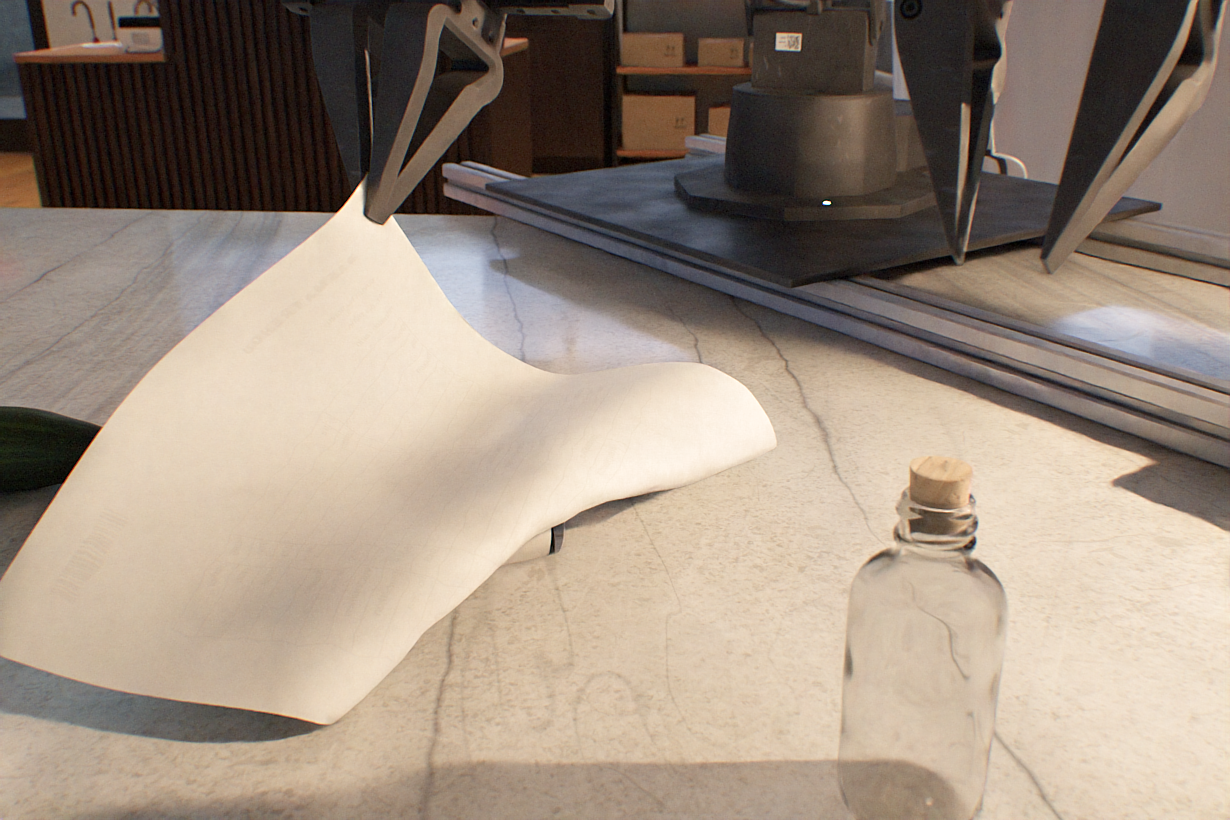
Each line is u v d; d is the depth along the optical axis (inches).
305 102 166.71
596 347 27.40
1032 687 14.70
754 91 34.92
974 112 12.75
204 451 16.58
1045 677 14.90
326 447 17.50
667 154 230.40
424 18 16.21
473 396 19.27
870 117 34.19
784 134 34.16
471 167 43.55
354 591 14.57
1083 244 35.06
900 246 30.31
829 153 34.17
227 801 12.85
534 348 27.38
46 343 28.07
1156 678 14.85
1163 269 33.09
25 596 14.78
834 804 12.73
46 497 20.10
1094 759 13.38
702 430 18.44
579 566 17.71
